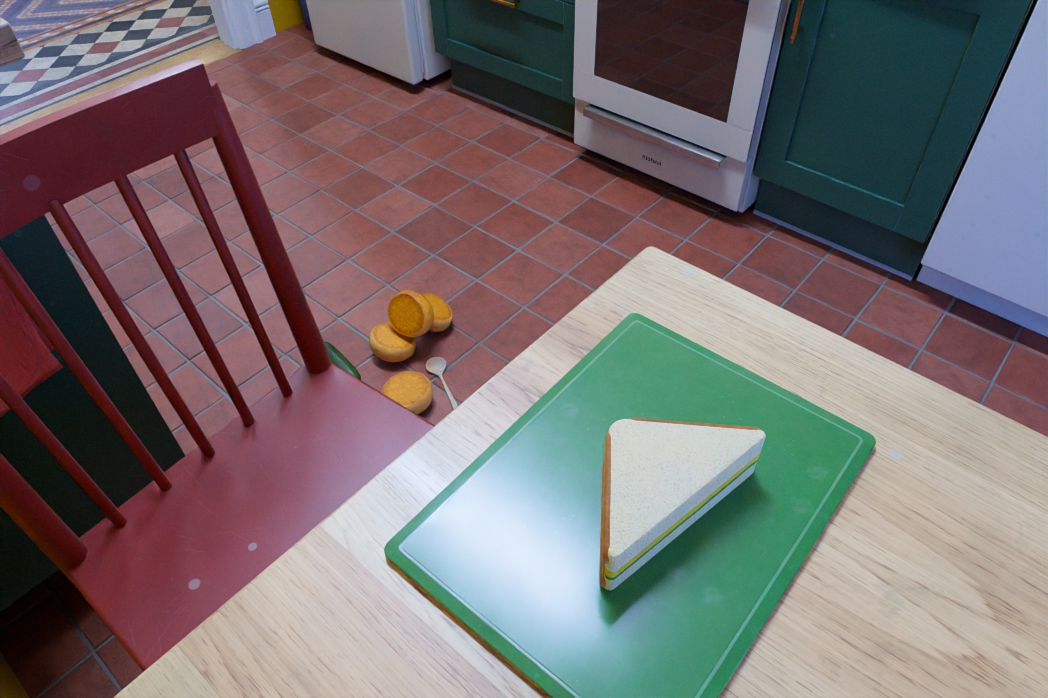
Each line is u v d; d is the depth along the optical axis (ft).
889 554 1.537
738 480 1.610
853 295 5.779
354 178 7.083
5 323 2.745
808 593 1.482
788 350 1.956
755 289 5.848
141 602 2.544
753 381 1.855
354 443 3.013
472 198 6.804
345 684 1.376
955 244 5.216
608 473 1.500
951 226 5.163
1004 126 4.570
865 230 5.915
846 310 5.660
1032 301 5.065
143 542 2.709
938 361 5.268
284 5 9.455
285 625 1.458
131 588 2.581
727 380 1.858
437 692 1.363
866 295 5.775
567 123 7.467
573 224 6.491
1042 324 5.380
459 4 7.268
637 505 1.444
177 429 4.990
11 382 2.815
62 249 2.989
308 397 3.191
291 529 2.739
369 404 3.157
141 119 2.325
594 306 2.091
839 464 1.673
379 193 6.894
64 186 2.248
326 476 2.902
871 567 1.517
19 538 3.455
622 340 1.965
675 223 6.474
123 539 2.719
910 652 1.392
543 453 1.714
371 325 5.651
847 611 1.453
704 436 1.558
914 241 5.683
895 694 1.339
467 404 1.850
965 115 4.727
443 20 7.511
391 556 1.539
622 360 1.914
